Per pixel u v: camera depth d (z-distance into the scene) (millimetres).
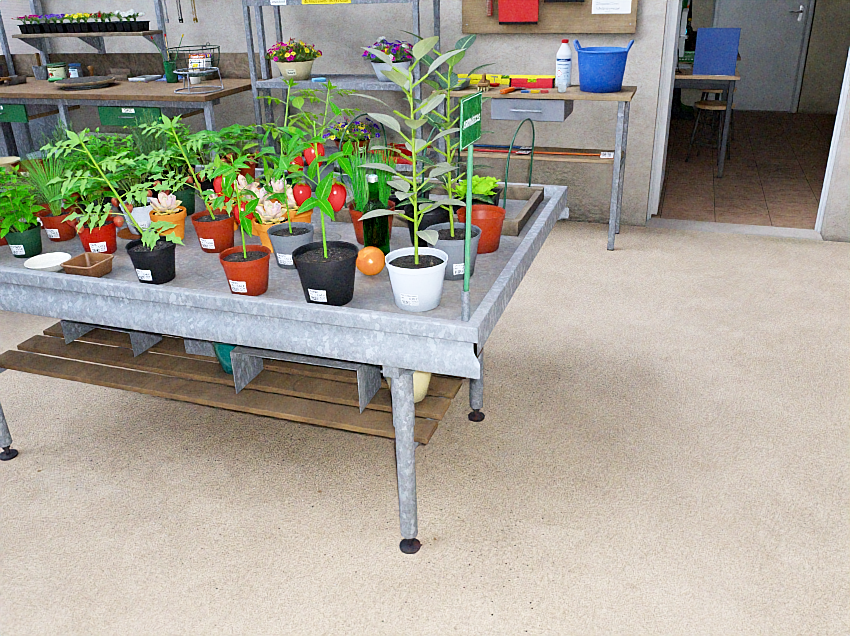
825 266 3864
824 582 1886
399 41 4348
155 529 2145
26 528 2160
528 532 2094
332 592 1909
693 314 3373
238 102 5092
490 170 4705
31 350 2512
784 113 7893
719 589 1878
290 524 2152
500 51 4385
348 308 1701
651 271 3864
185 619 1838
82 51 5335
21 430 2642
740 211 4766
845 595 1844
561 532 2090
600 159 4027
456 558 2009
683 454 2407
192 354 2436
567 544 2045
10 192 2125
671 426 2557
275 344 1775
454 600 1873
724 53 5167
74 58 5189
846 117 3968
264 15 4772
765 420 2572
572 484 2284
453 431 2568
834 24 7448
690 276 3788
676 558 1983
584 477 2314
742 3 7688
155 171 2260
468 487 2286
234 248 1905
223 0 4821
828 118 7588
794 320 3288
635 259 4029
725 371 2892
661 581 1910
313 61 4499
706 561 1969
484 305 1695
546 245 4270
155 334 2503
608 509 2173
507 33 4330
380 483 2316
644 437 2502
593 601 1857
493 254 2093
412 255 1798
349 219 2392
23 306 2013
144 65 5028
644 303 3499
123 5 5073
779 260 3960
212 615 1848
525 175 4644
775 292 3574
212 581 1953
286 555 2036
